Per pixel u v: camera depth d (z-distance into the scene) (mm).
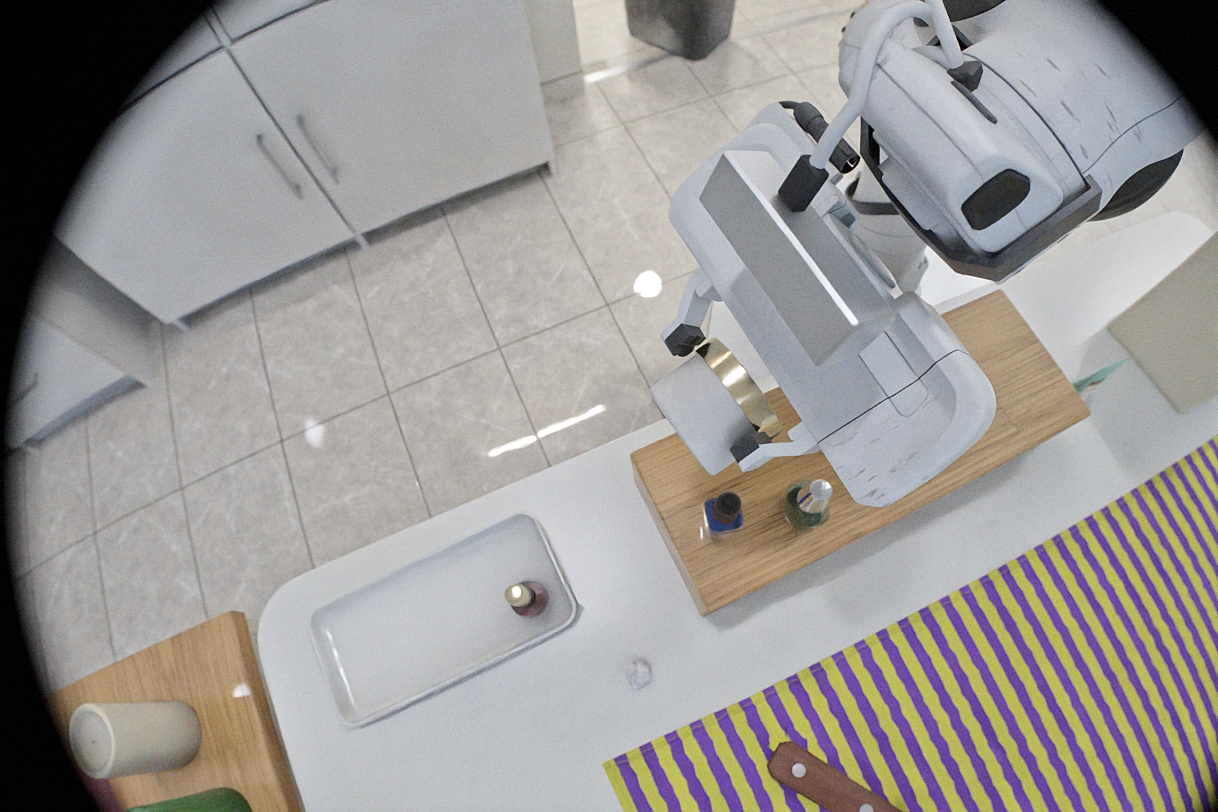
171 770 491
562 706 502
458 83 1221
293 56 994
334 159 1250
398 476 1356
